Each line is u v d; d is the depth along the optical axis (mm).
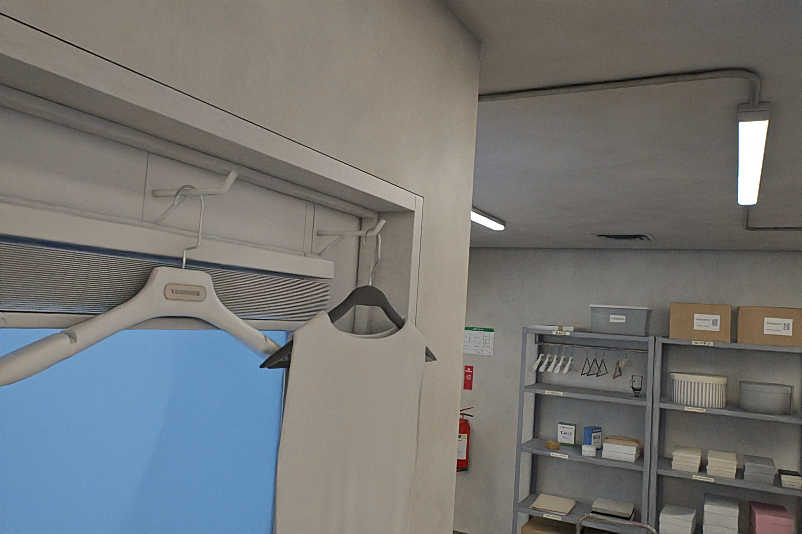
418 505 1161
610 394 4498
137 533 761
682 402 4173
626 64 1436
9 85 565
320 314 888
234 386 903
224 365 884
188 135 699
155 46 617
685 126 1844
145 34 607
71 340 586
